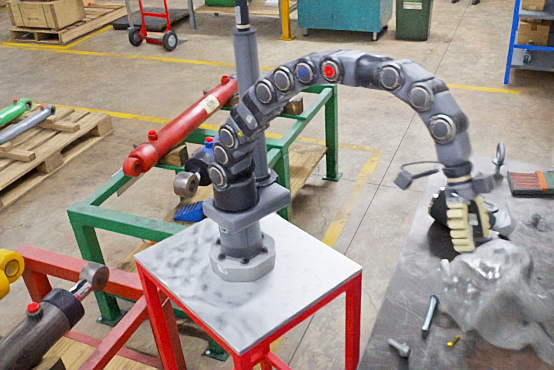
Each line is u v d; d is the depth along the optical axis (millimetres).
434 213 1452
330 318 2365
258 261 1327
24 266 1905
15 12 6096
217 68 5052
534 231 1432
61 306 1482
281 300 1274
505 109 3976
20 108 3915
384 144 3642
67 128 3761
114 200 3268
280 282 1326
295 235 1479
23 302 2561
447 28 5659
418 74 814
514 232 1434
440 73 4629
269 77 1003
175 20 6327
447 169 815
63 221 3113
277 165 2515
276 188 1339
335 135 3160
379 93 4349
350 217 2978
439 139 807
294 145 3248
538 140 3560
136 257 1441
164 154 2328
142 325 2396
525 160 3359
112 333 1579
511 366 1076
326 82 922
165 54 5489
